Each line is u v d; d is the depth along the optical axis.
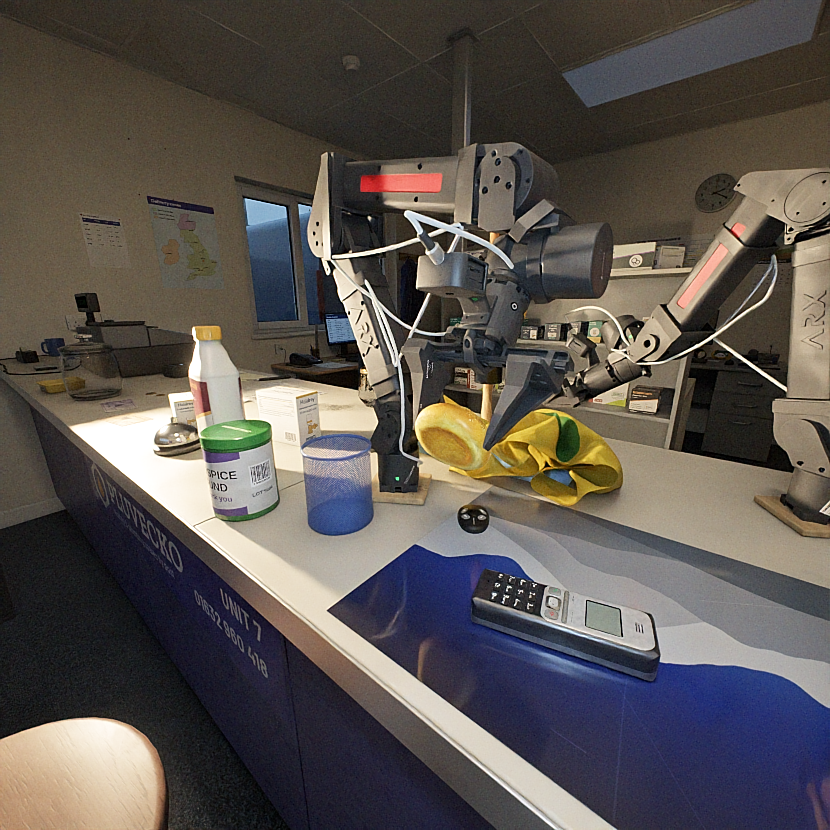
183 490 0.571
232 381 0.568
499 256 0.362
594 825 0.201
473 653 0.299
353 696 0.305
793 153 2.928
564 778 0.220
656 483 0.579
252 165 2.928
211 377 0.549
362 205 0.463
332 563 0.407
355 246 0.493
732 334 3.390
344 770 0.594
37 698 1.238
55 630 1.498
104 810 0.376
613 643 0.280
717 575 0.381
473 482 0.588
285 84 2.502
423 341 0.383
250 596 0.398
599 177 3.752
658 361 0.680
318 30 2.013
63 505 2.389
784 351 3.205
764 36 2.066
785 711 0.254
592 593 0.359
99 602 1.638
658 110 2.885
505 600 0.318
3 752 0.425
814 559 0.406
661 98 2.716
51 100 2.066
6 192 1.999
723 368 2.944
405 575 0.385
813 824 0.199
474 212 0.367
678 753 0.231
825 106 2.781
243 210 3.023
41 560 1.914
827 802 0.208
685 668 0.285
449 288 0.299
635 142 3.459
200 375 0.549
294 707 0.666
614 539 0.441
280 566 0.403
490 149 0.344
